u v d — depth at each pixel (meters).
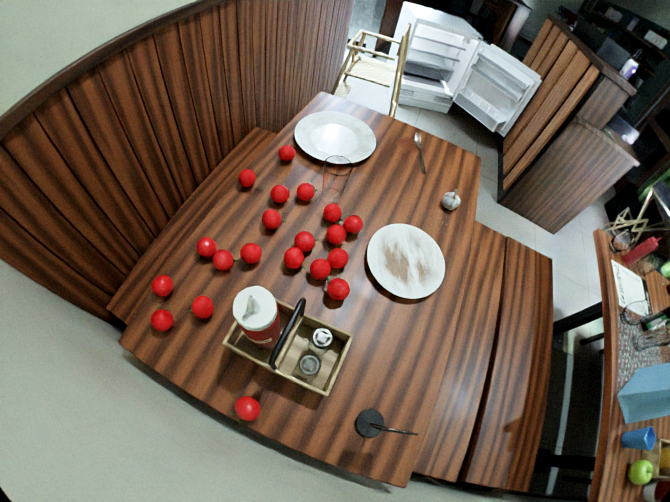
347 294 0.613
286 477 0.363
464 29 1.816
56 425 0.140
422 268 0.711
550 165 1.537
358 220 0.699
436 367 0.594
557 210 1.756
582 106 1.159
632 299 0.790
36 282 0.519
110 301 0.811
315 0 1.203
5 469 0.065
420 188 0.863
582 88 1.121
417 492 0.578
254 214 0.726
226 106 1.049
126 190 0.747
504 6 3.983
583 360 1.421
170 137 0.838
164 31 0.587
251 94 1.172
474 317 0.990
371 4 2.399
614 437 0.518
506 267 1.131
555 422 1.204
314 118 0.932
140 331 0.532
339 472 0.549
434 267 0.708
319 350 0.575
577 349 1.457
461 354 0.912
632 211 1.944
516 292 1.073
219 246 0.666
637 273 0.873
